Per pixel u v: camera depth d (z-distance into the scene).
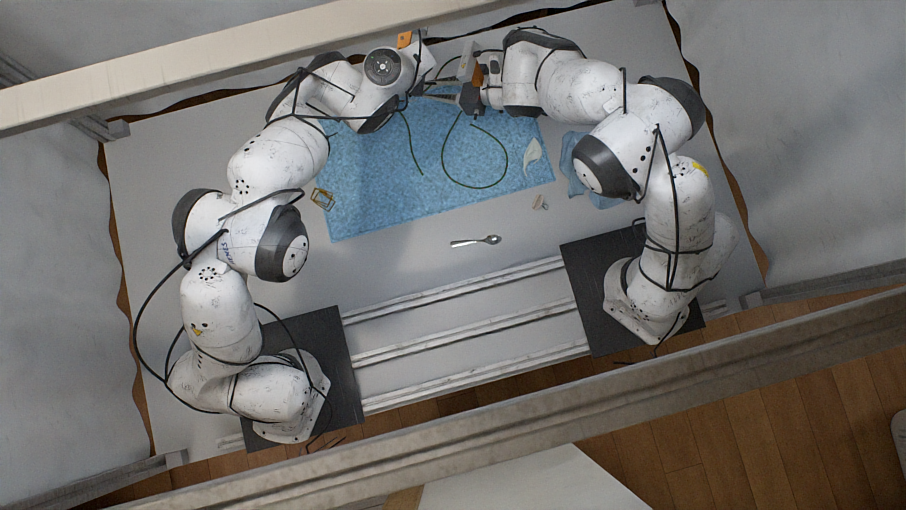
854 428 2.154
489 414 0.437
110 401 1.326
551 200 1.501
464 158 1.518
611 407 0.446
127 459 1.304
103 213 1.475
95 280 1.371
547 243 1.482
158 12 1.197
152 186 1.514
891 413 2.162
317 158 0.938
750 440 2.150
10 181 1.162
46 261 1.205
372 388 1.423
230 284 0.856
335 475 0.438
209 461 2.148
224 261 0.865
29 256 1.156
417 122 1.536
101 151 1.837
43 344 1.134
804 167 1.224
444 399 2.183
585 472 1.011
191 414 1.414
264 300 1.461
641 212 1.494
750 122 1.349
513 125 1.533
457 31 1.559
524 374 2.197
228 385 1.009
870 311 0.448
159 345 1.443
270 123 0.942
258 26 0.475
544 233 1.486
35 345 1.109
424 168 1.514
